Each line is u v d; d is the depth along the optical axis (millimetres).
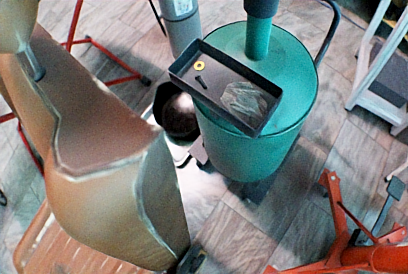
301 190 1194
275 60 600
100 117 220
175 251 494
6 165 1232
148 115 1322
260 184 1098
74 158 193
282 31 699
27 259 598
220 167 963
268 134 607
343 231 969
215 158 904
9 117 682
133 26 1590
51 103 218
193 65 582
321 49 716
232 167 875
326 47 709
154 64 1460
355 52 1470
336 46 1510
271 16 458
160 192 245
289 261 1077
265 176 1018
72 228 196
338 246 946
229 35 651
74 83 235
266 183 1099
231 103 521
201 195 1192
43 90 225
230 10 1616
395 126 1231
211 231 1133
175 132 1295
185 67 580
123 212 214
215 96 552
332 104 1357
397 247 557
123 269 644
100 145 203
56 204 185
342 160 1243
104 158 198
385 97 1180
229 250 1101
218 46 641
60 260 626
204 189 1202
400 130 1197
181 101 1357
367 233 760
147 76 1430
